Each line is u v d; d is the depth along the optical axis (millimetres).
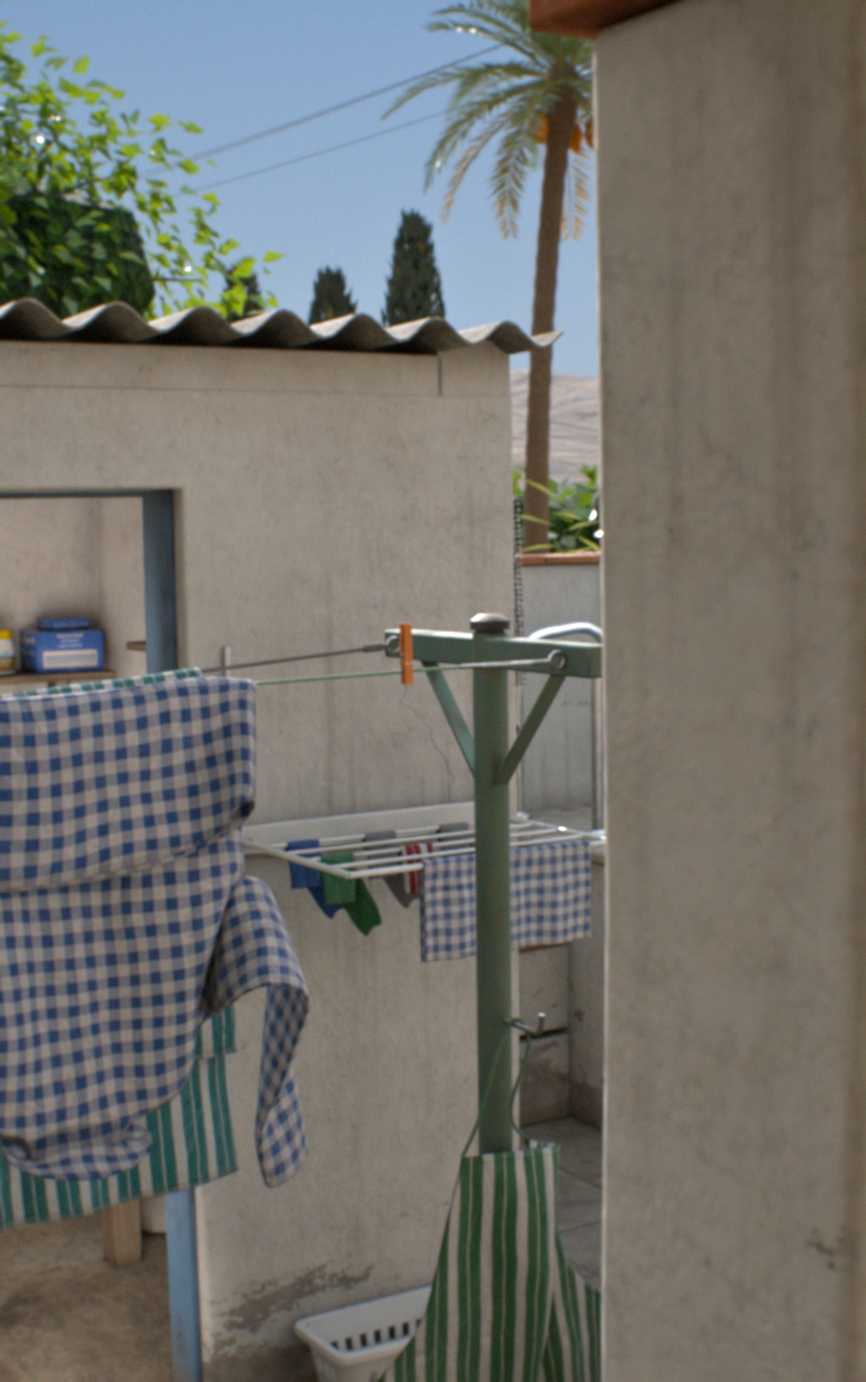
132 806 2032
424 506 4025
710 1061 1134
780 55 1022
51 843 1977
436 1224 4179
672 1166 1172
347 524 3929
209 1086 2575
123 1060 2071
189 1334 3945
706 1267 1147
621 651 1185
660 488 1141
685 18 1088
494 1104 2557
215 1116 2585
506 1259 2536
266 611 3843
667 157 1112
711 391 1094
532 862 3651
